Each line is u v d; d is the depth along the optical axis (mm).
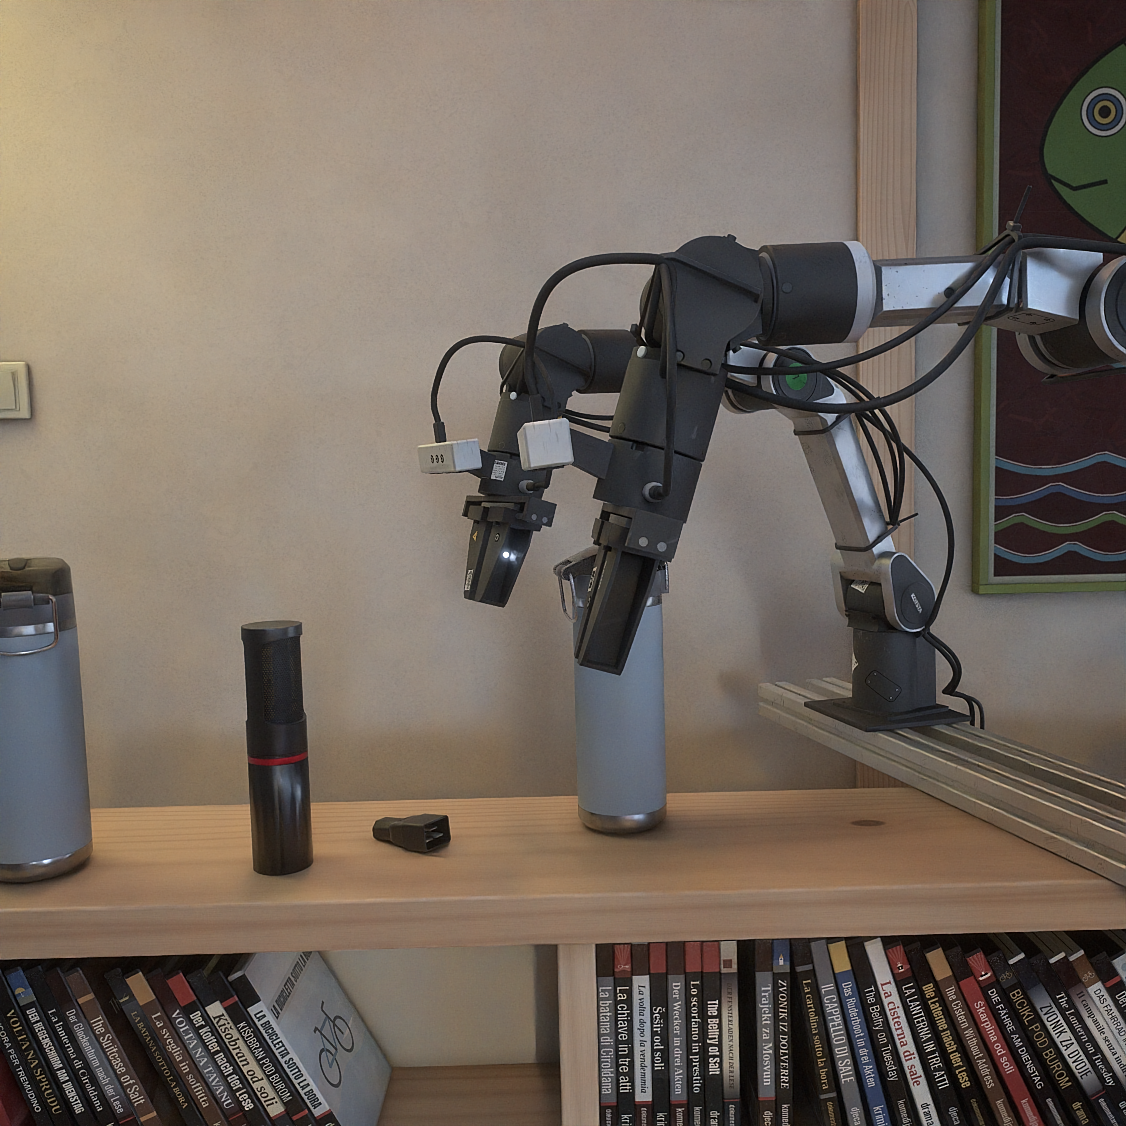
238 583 1509
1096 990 824
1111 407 1482
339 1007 931
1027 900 785
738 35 1449
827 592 1520
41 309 1471
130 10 1437
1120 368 597
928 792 993
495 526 903
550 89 1452
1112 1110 830
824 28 1449
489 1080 955
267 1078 821
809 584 1518
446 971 973
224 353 1480
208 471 1494
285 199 1462
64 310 1472
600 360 924
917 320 609
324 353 1481
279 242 1467
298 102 1450
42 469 1491
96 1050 817
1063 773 919
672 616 1520
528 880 810
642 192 1466
